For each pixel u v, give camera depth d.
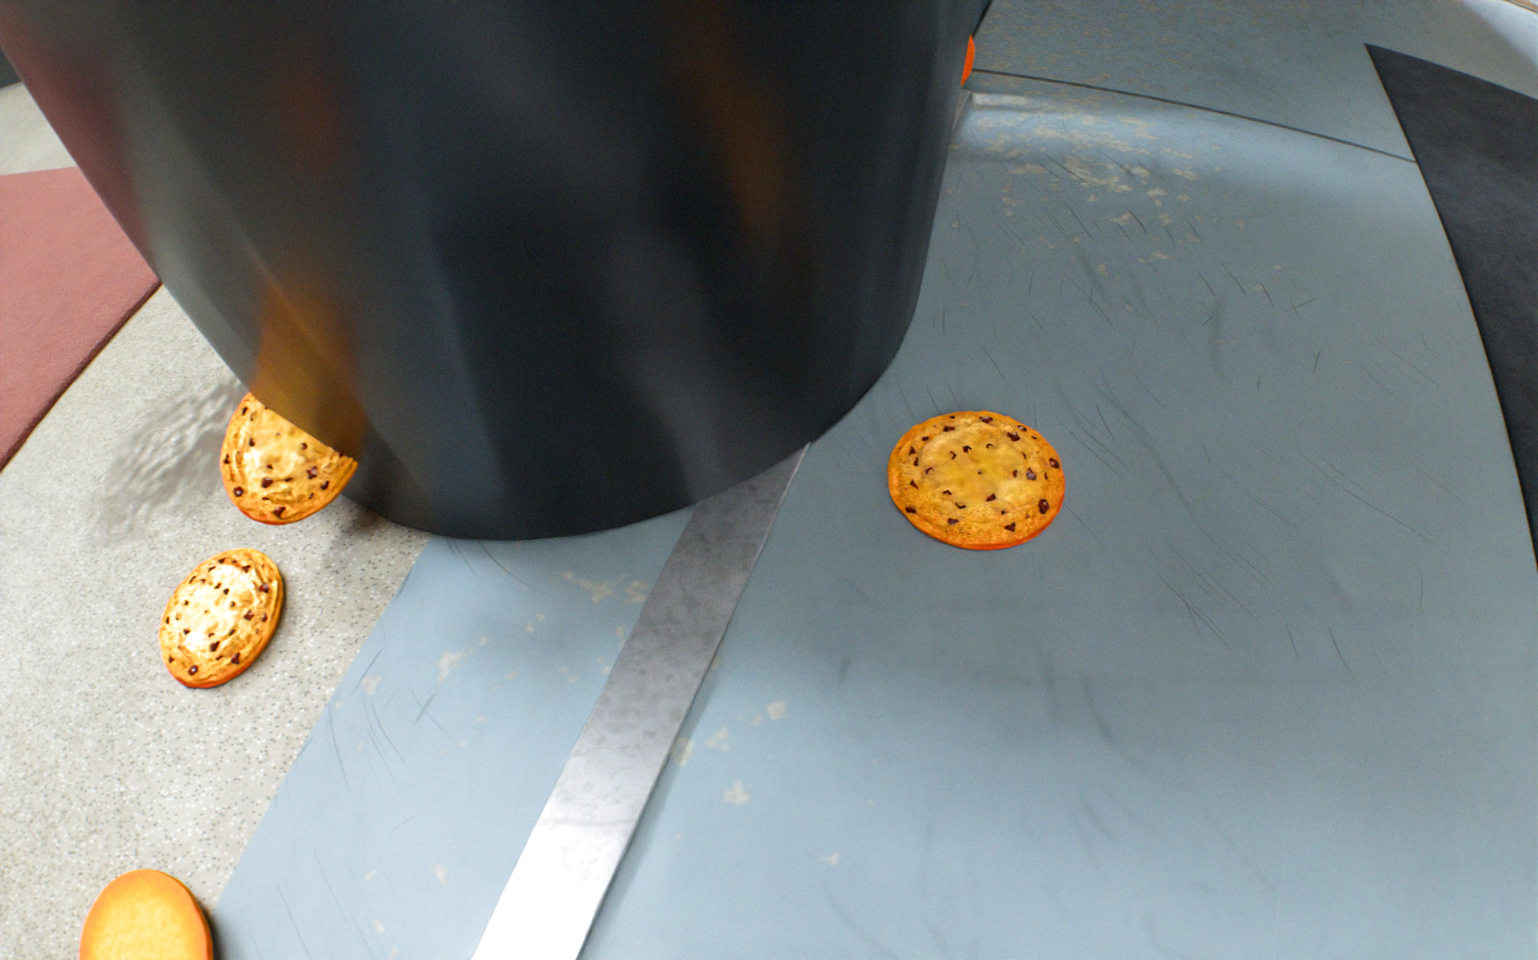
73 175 0.917
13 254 0.797
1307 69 0.789
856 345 0.461
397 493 0.437
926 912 0.333
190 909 0.324
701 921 0.336
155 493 0.512
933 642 0.411
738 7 0.266
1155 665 0.393
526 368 0.356
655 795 0.373
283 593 0.450
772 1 0.272
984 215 0.622
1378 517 0.433
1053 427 0.489
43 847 0.350
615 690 0.403
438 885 0.348
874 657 0.409
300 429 0.418
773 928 0.333
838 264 0.399
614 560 0.453
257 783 0.379
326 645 0.430
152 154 0.254
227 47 0.217
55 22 0.204
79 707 0.407
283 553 0.471
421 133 0.258
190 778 0.381
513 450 0.397
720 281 0.358
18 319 0.689
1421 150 0.675
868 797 0.366
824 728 0.388
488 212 0.291
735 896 0.343
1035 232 0.606
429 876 0.351
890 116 0.359
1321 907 0.311
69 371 0.611
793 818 0.363
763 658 0.413
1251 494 0.450
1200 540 0.434
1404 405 0.483
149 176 0.265
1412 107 0.732
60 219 0.828
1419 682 0.369
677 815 0.366
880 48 0.323
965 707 0.389
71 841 0.354
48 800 0.368
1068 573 0.429
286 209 0.274
